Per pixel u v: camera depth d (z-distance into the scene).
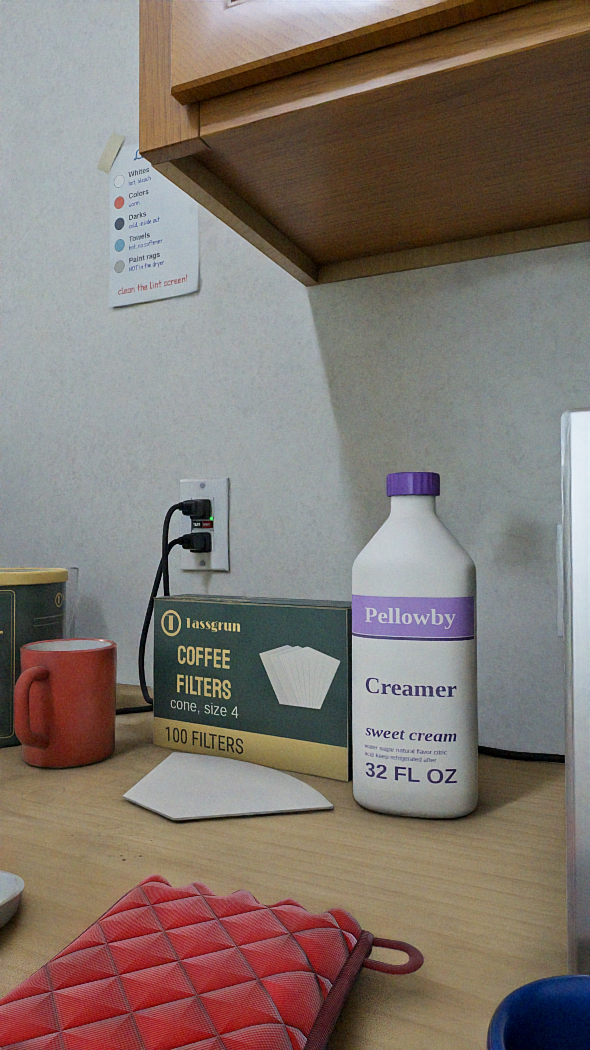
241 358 0.903
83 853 0.443
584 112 0.550
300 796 0.529
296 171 0.638
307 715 0.590
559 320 0.748
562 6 0.439
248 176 0.646
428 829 0.478
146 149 0.566
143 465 0.962
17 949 0.339
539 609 0.750
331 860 0.432
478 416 0.780
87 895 0.391
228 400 0.910
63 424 1.020
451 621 0.492
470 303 0.786
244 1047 0.234
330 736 0.579
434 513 0.522
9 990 0.308
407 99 0.534
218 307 0.919
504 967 0.324
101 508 0.989
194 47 0.523
